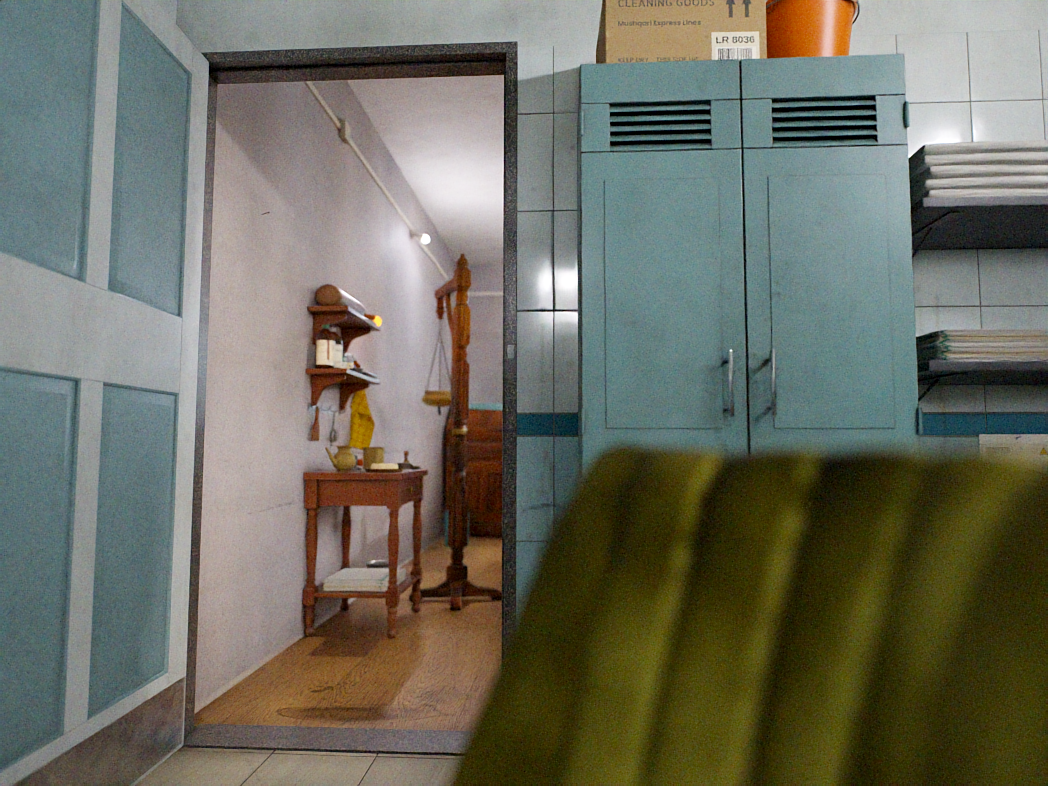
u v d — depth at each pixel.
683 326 1.604
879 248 1.589
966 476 0.276
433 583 4.502
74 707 1.551
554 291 2.061
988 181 1.666
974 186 1.668
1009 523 0.228
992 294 1.980
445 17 2.150
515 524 2.017
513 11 2.137
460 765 0.521
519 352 2.054
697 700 0.388
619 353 1.608
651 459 0.485
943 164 1.680
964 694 0.217
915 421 1.557
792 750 0.330
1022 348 1.630
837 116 1.892
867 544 0.332
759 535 0.396
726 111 1.638
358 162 4.142
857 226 1.596
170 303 1.961
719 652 0.388
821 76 1.630
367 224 4.326
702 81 1.647
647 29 1.729
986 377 1.755
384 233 4.730
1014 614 0.206
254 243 2.758
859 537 0.339
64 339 1.520
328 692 2.488
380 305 4.623
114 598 1.701
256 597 2.767
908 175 1.600
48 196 1.474
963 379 1.807
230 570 2.554
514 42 2.127
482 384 7.772
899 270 1.585
